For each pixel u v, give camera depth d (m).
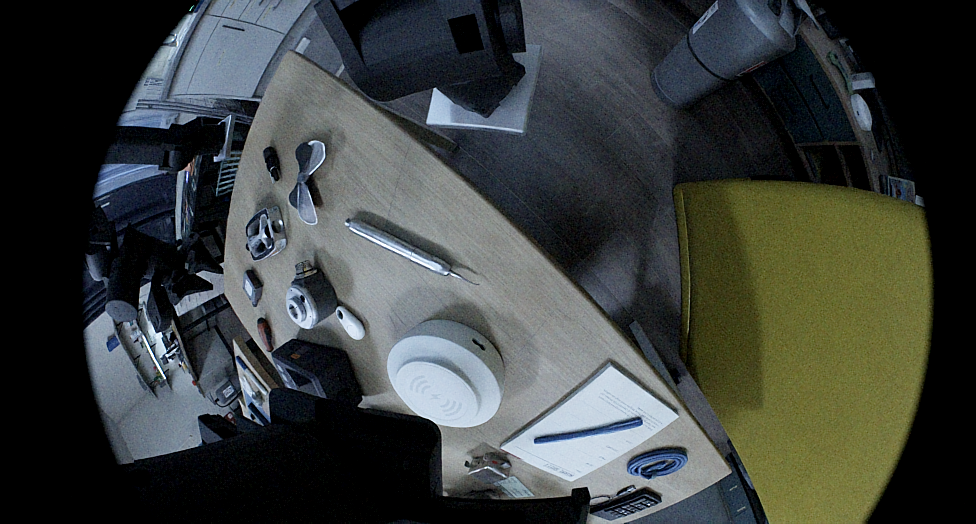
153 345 0.746
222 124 0.181
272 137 0.208
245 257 0.296
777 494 0.230
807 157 0.439
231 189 1.002
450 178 0.207
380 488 0.054
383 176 0.214
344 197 0.228
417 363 0.223
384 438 0.065
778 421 0.318
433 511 0.056
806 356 0.253
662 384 0.251
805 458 0.186
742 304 0.497
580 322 0.238
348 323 0.275
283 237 0.255
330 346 0.317
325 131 0.201
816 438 0.173
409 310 0.265
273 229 0.255
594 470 0.329
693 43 0.312
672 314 0.957
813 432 0.188
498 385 0.236
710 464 0.302
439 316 0.261
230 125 0.193
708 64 0.330
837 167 0.361
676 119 0.670
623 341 0.239
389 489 0.055
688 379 1.060
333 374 0.278
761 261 0.392
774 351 0.365
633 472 0.304
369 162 0.211
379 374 0.315
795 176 0.578
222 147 0.205
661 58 0.574
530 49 0.141
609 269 0.938
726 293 0.573
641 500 0.331
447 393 0.231
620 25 0.545
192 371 1.171
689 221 0.712
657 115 0.683
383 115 0.191
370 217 0.232
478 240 0.225
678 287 0.910
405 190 0.217
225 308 1.535
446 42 0.059
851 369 0.121
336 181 0.222
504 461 0.340
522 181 0.871
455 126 0.180
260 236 0.244
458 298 0.250
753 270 0.429
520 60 0.147
